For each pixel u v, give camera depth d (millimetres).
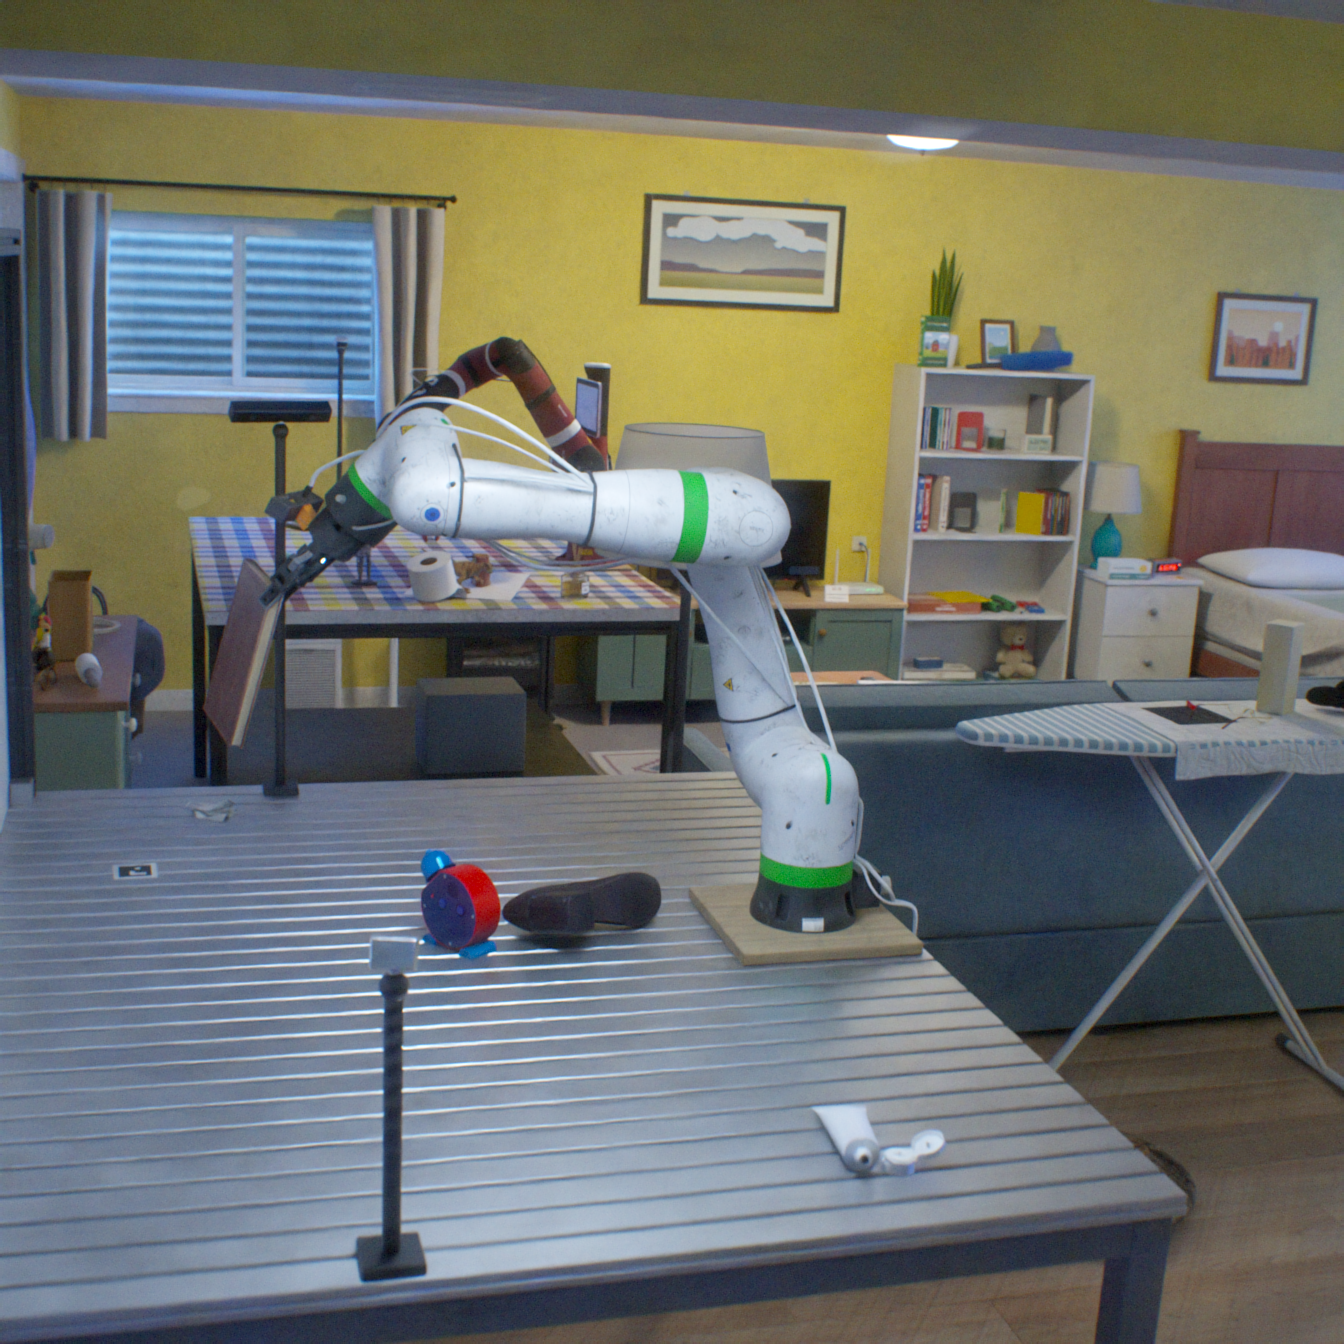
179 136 6559
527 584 5075
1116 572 7547
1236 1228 3530
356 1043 2112
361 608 4617
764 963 2418
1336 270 7977
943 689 4269
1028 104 3077
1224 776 4286
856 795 2496
